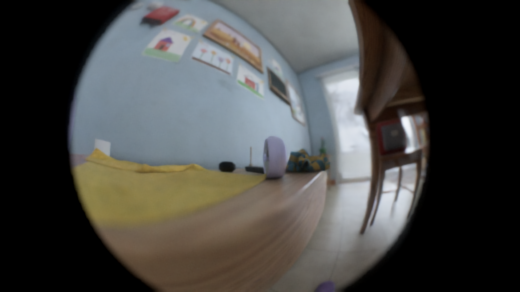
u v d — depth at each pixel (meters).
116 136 0.168
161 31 0.242
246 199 0.106
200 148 0.412
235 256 0.061
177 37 0.326
